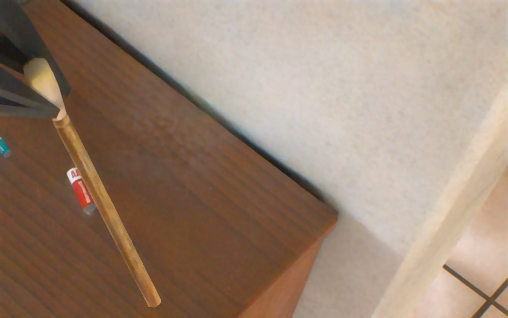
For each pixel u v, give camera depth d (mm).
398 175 922
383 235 1001
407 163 902
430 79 813
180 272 967
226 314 947
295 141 1005
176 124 1054
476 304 1875
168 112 1061
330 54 881
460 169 859
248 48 961
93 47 1101
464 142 832
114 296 951
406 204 942
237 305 952
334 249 1084
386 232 994
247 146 1046
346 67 877
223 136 1049
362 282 1087
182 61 1059
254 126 1040
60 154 1029
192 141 1044
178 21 1016
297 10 874
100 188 717
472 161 846
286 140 1015
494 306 1877
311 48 894
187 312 946
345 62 873
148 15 1048
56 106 662
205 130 1052
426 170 889
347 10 830
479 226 1961
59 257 969
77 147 692
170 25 1031
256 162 1034
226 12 949
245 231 993
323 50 884
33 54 662
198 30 1001
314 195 1043
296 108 968
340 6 833
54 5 1128
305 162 1016
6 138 1036
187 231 990
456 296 1882
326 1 841
